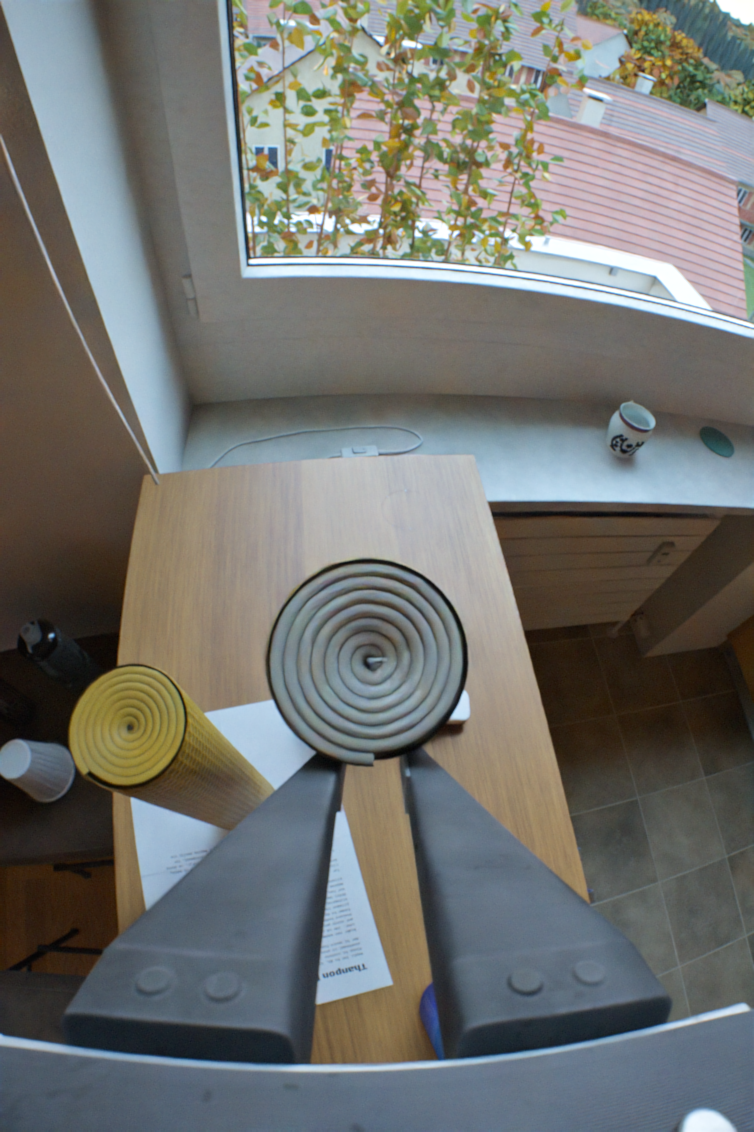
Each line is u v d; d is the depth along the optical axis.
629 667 1.863
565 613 1.587
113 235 0.402
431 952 0.078
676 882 1.533
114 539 0.711
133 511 0.670
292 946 0.062
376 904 0.432
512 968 0.061
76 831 0.682
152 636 0.494
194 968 0.053
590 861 1.518
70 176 0.300
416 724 0.139
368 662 0.138
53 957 1.054
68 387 0.458
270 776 0.462
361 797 0.474
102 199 0.365
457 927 0.070
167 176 0.456
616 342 0.859
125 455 0.574
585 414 0.980
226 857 0.082
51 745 0.708
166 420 0.645
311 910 0.073
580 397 0.983
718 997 1.373
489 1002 0.054
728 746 1.803
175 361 0.674
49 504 0.601
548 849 0.487
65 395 0.465
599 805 1.607
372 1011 0.386
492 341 0.822
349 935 0.413
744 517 1.306
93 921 1.128
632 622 1.937
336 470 0.640
